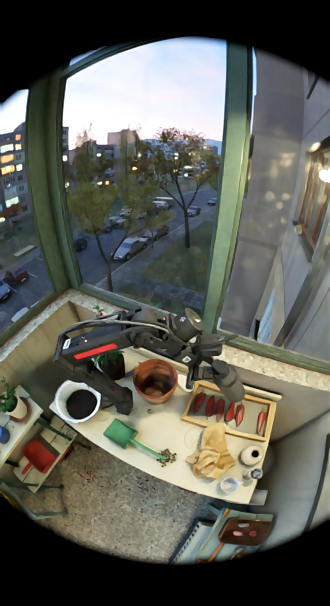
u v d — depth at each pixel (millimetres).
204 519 709
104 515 667
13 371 679
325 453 481
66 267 921
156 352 919
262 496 676
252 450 525
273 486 718
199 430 659
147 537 561
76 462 978
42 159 549
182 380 816
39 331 820
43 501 602
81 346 406
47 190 658
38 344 826
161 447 596
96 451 1090
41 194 638
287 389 706
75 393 732
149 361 753
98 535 500
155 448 591
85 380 457
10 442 458
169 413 714
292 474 642
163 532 611
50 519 483
